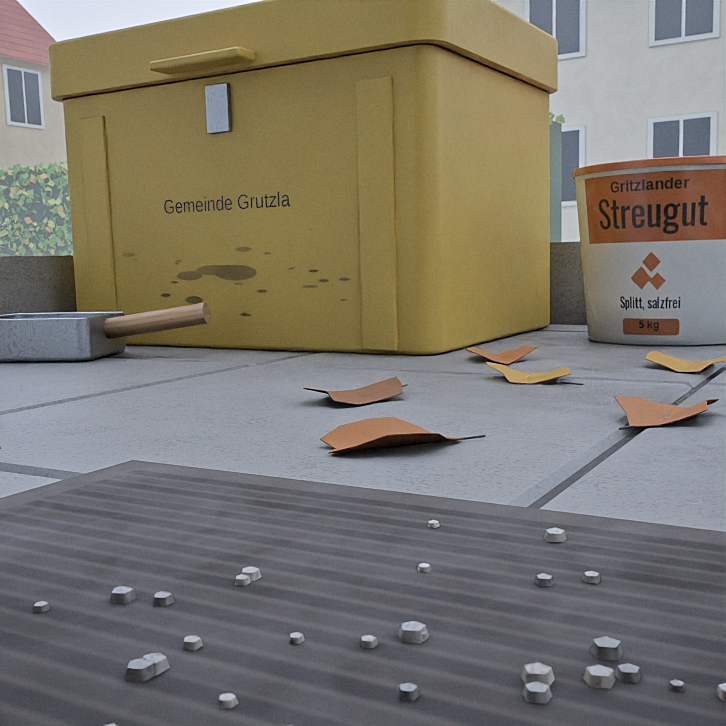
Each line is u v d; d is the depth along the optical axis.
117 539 0.305
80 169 1.095
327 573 0.267
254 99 0.957
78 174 1.098
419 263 0.882
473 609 0.237
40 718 0.187
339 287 0.930
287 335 0.970
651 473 0.405
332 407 0.606
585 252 0.977
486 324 0.995
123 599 0.248
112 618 0.238
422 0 0.841
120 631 0.229
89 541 0.304
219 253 1.003
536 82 1.075
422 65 0.860
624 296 0.931
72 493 0.368
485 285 0.988
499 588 0.251
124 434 0.532
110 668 0.209
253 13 0.931
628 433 0.512
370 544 0.292
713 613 0.231
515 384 0.687
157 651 0.217
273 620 0.233
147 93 1.029
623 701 0.187
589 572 0.255
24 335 0.928
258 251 0.977
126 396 0.682
